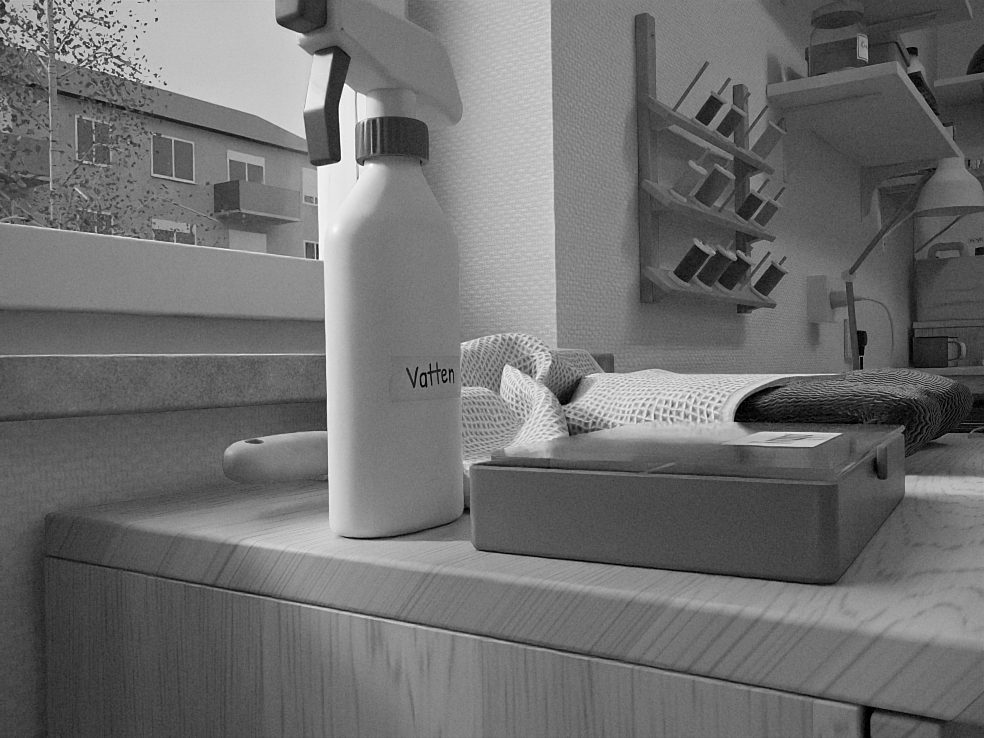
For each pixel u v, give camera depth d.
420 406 0.377
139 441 0.514
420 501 0.377
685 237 1.191
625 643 0.274
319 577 0.346
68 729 0.442
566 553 0.318
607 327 1.001
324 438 0.457
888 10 1.964
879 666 0.234
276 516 0.426
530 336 0.746
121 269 0.679
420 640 0.319
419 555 0.333
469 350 0.698
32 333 0.647
